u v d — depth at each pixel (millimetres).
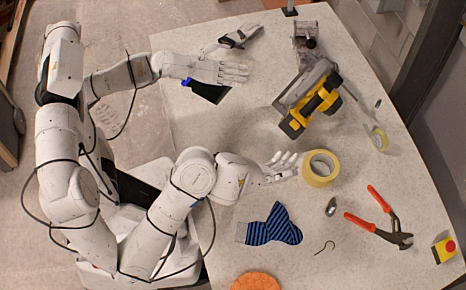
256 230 1130
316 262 1083
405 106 1850
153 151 2112
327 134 1294
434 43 1417
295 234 1124
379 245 1103
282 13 1593
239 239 1117
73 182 666
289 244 1109
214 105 1350
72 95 714
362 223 1127
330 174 1166
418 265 1065
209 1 2733
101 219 769
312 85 1197
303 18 1579
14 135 2022
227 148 1267
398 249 1094
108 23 2638
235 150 1263
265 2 2667
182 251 1472
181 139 1283
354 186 1201
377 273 1060
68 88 694
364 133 1298
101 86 1083
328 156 1197
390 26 1616
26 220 1894
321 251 1099
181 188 775
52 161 656
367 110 1345
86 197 683
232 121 1318
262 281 1035
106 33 2583
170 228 816
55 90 686
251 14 1587
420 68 1565
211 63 1148
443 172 1785
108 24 2632
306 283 1053
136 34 2566
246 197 1184
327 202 1175
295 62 1451
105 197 1055
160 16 2655
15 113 2036
